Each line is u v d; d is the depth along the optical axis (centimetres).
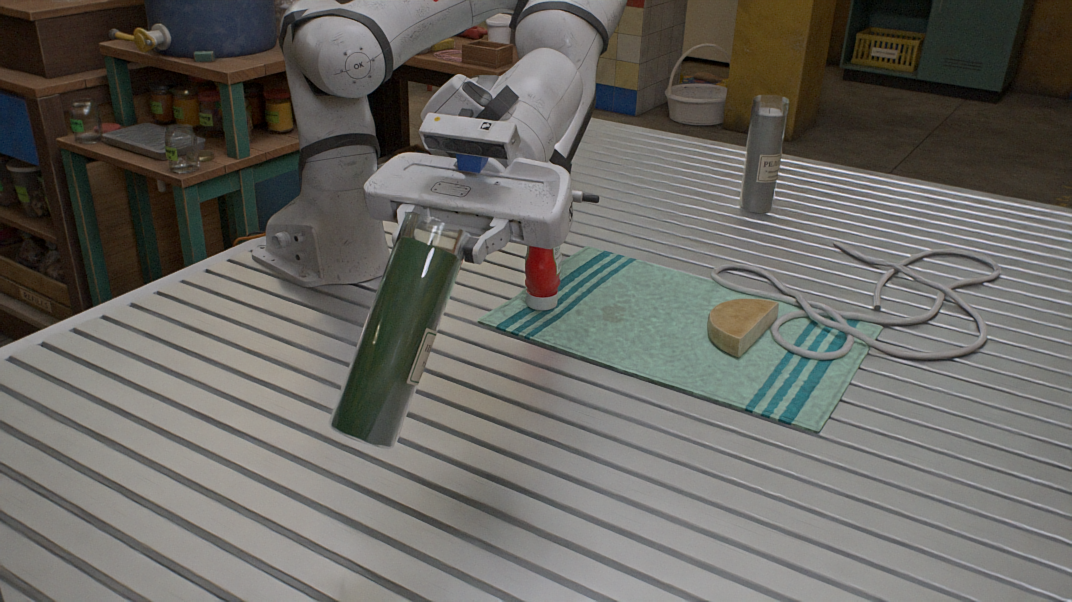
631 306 135.1
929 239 161.0
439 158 92.0
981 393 117.1
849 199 177.3
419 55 312.6
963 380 120.5
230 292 137.0
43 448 103.6
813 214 170.2
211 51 225.3
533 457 103.2
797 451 105.6
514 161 88.6
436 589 85.2
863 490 99.4
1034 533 94.6
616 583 86.4
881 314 135.5
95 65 252.0
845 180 187.7
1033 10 592.6
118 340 123.8
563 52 114.3
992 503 97.9
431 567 87.7
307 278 139.4
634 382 117.5
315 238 137.0
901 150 498.0
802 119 511.3
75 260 255.8
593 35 116.0
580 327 129.1
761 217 168.1
